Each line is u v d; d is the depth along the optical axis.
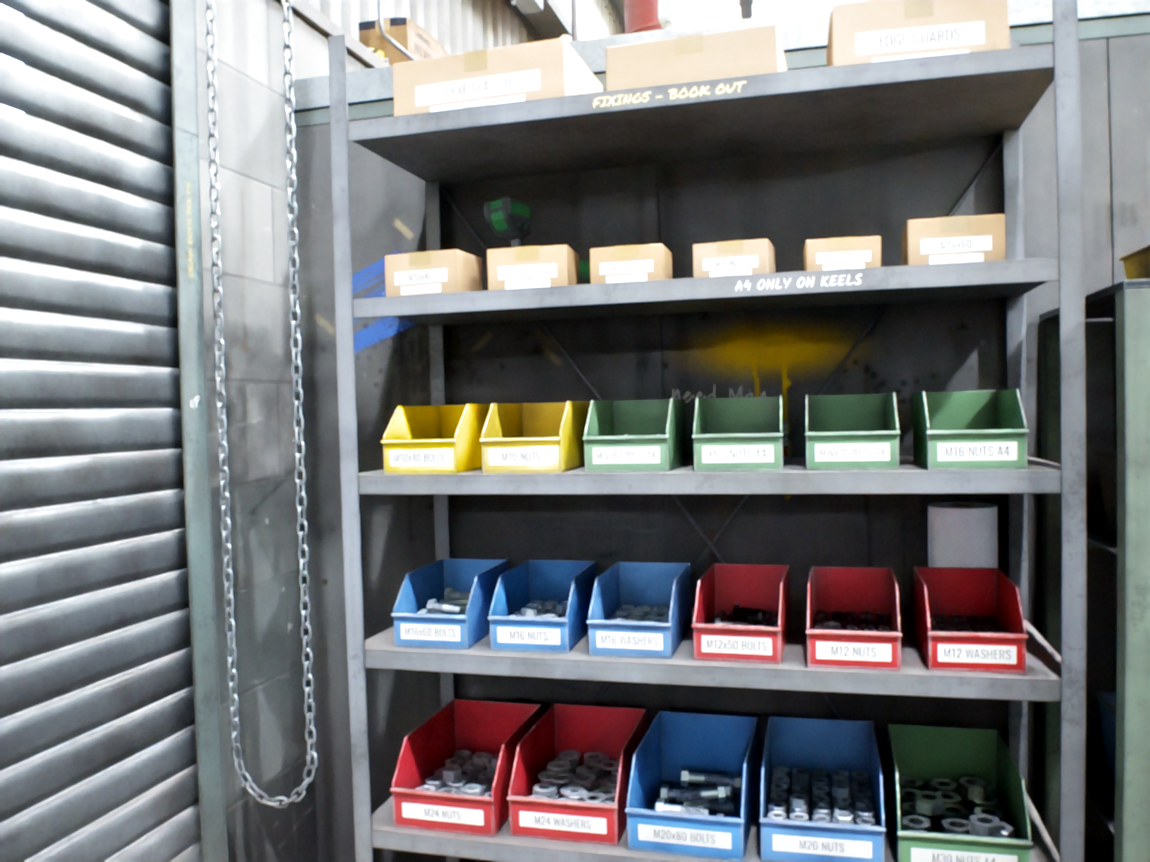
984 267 1.381
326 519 2.187
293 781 2.135
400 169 2.105
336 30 2.353
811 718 1.793
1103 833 1.774
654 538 1.985
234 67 1.959
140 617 1.573
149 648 1.590
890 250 1.838
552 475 1.569
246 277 1.996
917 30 1.483
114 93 1.528
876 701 1.878
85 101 1.463
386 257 1.698
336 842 2.214
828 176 1.864
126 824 1.523
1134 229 1.722
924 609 1.502
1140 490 1.265
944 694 1.419
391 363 2.129
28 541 1.346
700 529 1.947
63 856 1.392
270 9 2.091
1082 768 1.370
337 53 1.643
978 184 1.791
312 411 2.186
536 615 1.720
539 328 2.033
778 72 1.448
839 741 1.780
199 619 1.684
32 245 1.360
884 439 1.461
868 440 1.467
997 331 1.793
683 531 1.968
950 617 1.646
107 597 1.500
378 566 2.157
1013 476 1.382
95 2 1.491
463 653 1.629
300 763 2.165
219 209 1.907
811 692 1.911
